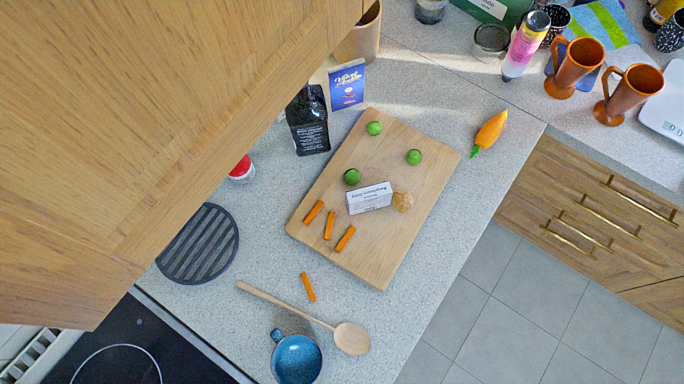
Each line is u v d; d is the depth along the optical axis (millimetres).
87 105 274
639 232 1266
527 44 960
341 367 877
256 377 873
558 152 1201
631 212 1215
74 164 293
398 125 1050
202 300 928
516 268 1847
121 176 337
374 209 974
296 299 926
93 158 303
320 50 506
